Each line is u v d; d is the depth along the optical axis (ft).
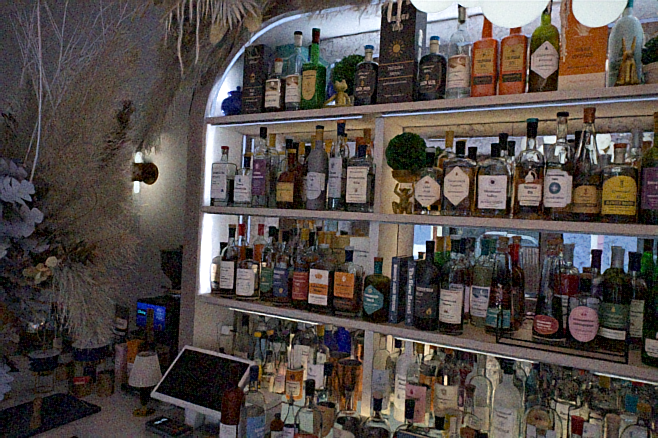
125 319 8.017
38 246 5.459
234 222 7.264
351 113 5.521
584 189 4.503
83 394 6.615
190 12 5.915
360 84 5.491
